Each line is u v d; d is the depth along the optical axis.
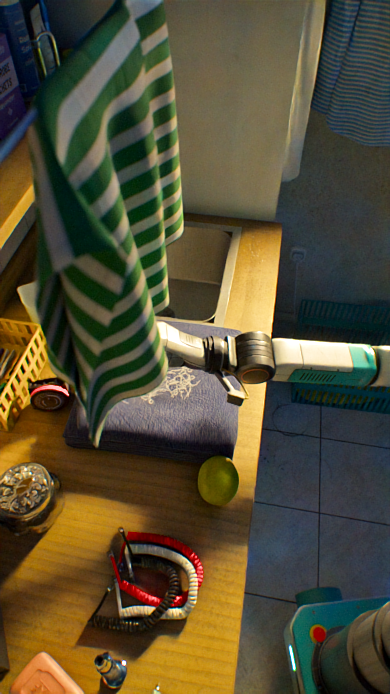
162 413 0.859
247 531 0.784
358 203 1.755
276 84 1.041
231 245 1.243
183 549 0.755
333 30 1.260
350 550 1.622
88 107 0.253
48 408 0.915
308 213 1.824
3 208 0.678
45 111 0.219
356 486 1.764
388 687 0.897
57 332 0.272
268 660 1.424
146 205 0.371
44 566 0.751
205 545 0.770
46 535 0.781
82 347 0.280
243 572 0.745
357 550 1.621
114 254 0.225
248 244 1.249
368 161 1.629
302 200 1.786
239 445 0.883
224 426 0.845
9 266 1.107
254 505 1.720
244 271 1.183
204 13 0.964
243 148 1.165
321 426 1.923
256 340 0.806
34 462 0.862
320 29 1.028
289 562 1.598
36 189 0.264
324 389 1.892
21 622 0.702
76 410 0.862
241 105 1.088
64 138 0.232
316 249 1.944
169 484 0.835
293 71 1.016
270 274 1.176
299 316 2.038
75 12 1.004
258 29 0.968
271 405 1.986
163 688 0.652
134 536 0.768
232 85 1.059
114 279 0.234
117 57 0.285
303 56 1.059
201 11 0.962
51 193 0.207
